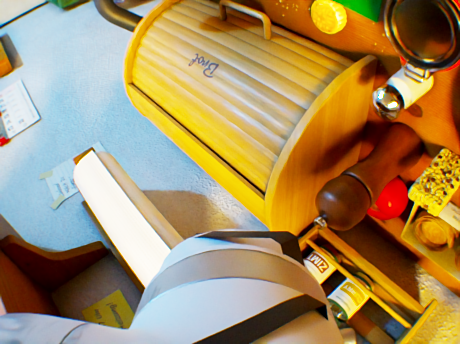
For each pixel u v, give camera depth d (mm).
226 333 77
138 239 440
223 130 439
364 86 388
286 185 393
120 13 664
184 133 494
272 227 432
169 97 512
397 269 511
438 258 422
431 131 366
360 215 343
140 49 553
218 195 643
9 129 840
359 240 554
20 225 631
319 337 84
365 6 329
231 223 601
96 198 499
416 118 376
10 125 851
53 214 644
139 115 815
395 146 379
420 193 322
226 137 440
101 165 527
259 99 404
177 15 528
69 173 711
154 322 92
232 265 113
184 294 100
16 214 651
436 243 413
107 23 1214
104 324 492
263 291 99
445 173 333
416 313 407
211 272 109
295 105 377
